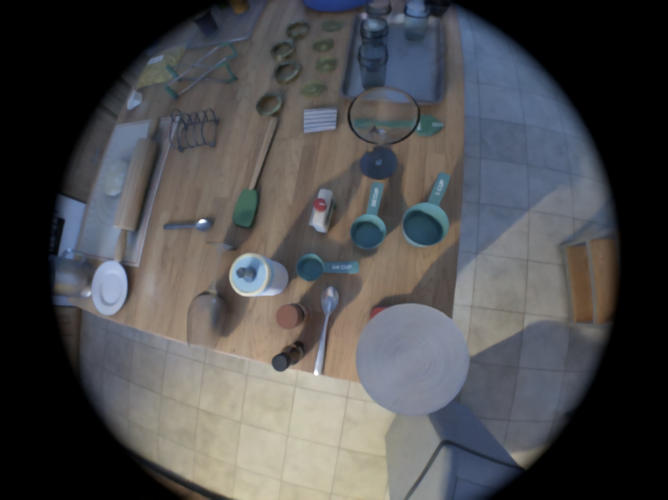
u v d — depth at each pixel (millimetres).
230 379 1456
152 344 1564
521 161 1408
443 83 548
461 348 327
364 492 1253
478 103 1502
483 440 838
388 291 519
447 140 550
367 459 1283
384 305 516
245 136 626
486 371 1270
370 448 1291
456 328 331
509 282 1322
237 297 563
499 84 1502
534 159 1398
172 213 623
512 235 1356
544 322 1261
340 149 583
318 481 1296
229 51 691
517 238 1349
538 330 1260
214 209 606
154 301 593
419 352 334
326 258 548
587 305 1176
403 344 339
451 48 587
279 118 620
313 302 537
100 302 605
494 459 679
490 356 1279
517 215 1367
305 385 1392
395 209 543
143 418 1497
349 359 509
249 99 645
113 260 629
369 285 526
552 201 1347
